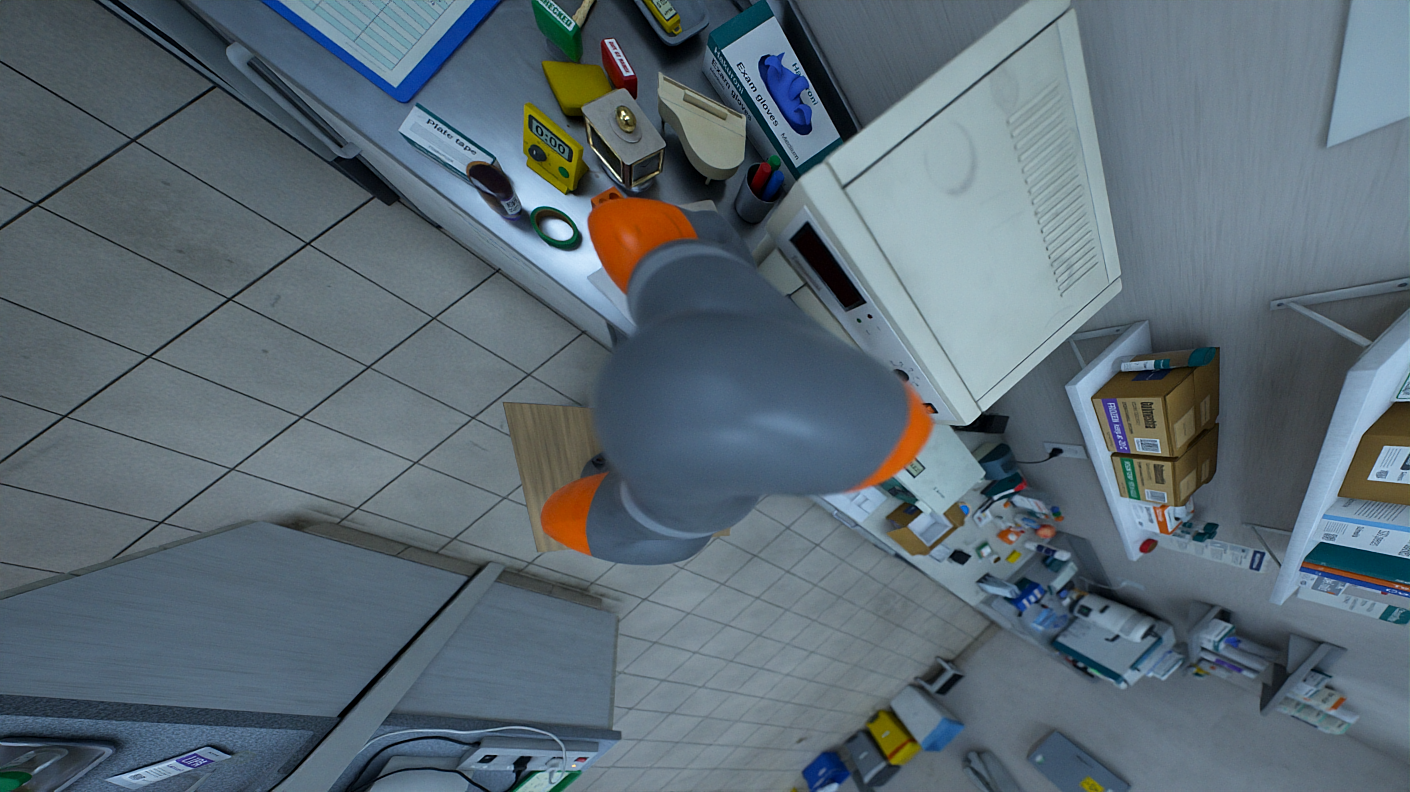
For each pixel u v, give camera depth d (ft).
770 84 1.862
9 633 2.003
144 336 3.061
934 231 1.275
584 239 1.954
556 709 3.524
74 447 3.138
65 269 2.792
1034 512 5.202
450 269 3.655
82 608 2.263
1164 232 1.762
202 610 2.618
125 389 3.128
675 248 0.893
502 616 4.234
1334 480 1.752
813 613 8.240
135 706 2.027
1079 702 9.649
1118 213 1.798
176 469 3.429
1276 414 2.242
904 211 1.201
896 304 1.325
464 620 3.858
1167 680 8.980
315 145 2.493
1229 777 7.430
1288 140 1.323
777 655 8.305
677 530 1.103
